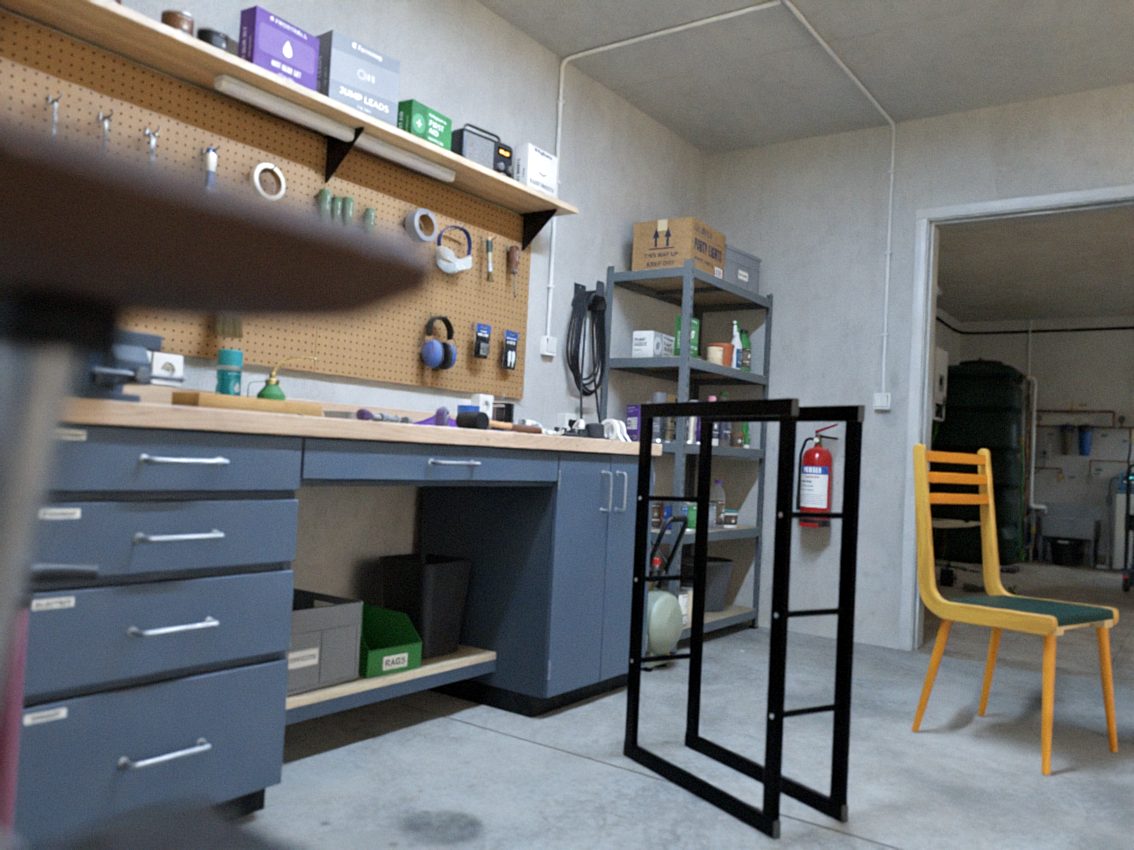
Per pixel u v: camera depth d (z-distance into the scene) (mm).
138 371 1587
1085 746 2852
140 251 257
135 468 1715
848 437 2182
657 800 2211
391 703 2922
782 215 4706
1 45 2068
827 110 4274
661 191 4575
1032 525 9086
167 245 259
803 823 2117
